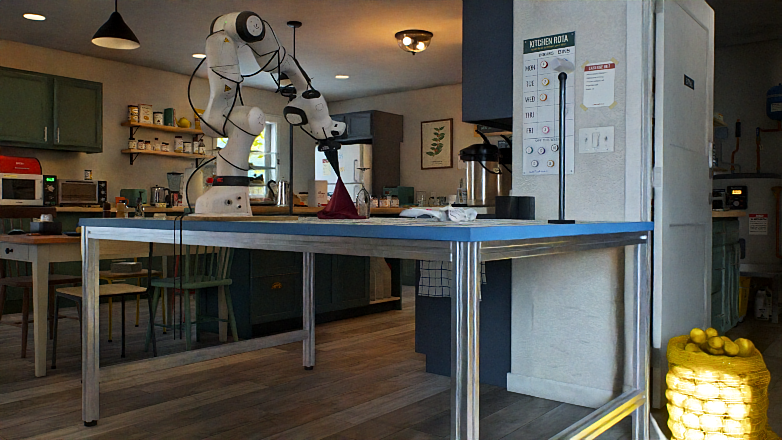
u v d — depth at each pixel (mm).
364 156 7783
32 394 3089
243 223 1955
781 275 5298
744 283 4968
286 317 4662
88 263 2622
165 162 7146
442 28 5431
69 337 4465
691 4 3223
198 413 2813
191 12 5024
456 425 1477
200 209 2172
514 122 3169
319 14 5060
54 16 5146
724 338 2377
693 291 3357
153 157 7031
